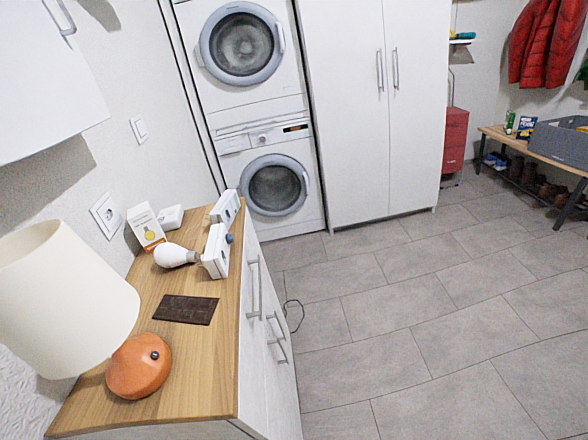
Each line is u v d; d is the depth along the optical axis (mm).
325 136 1477
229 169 1616
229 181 1661
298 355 1214
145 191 760
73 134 361
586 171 1241
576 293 1121
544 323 1038
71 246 235
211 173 1563
